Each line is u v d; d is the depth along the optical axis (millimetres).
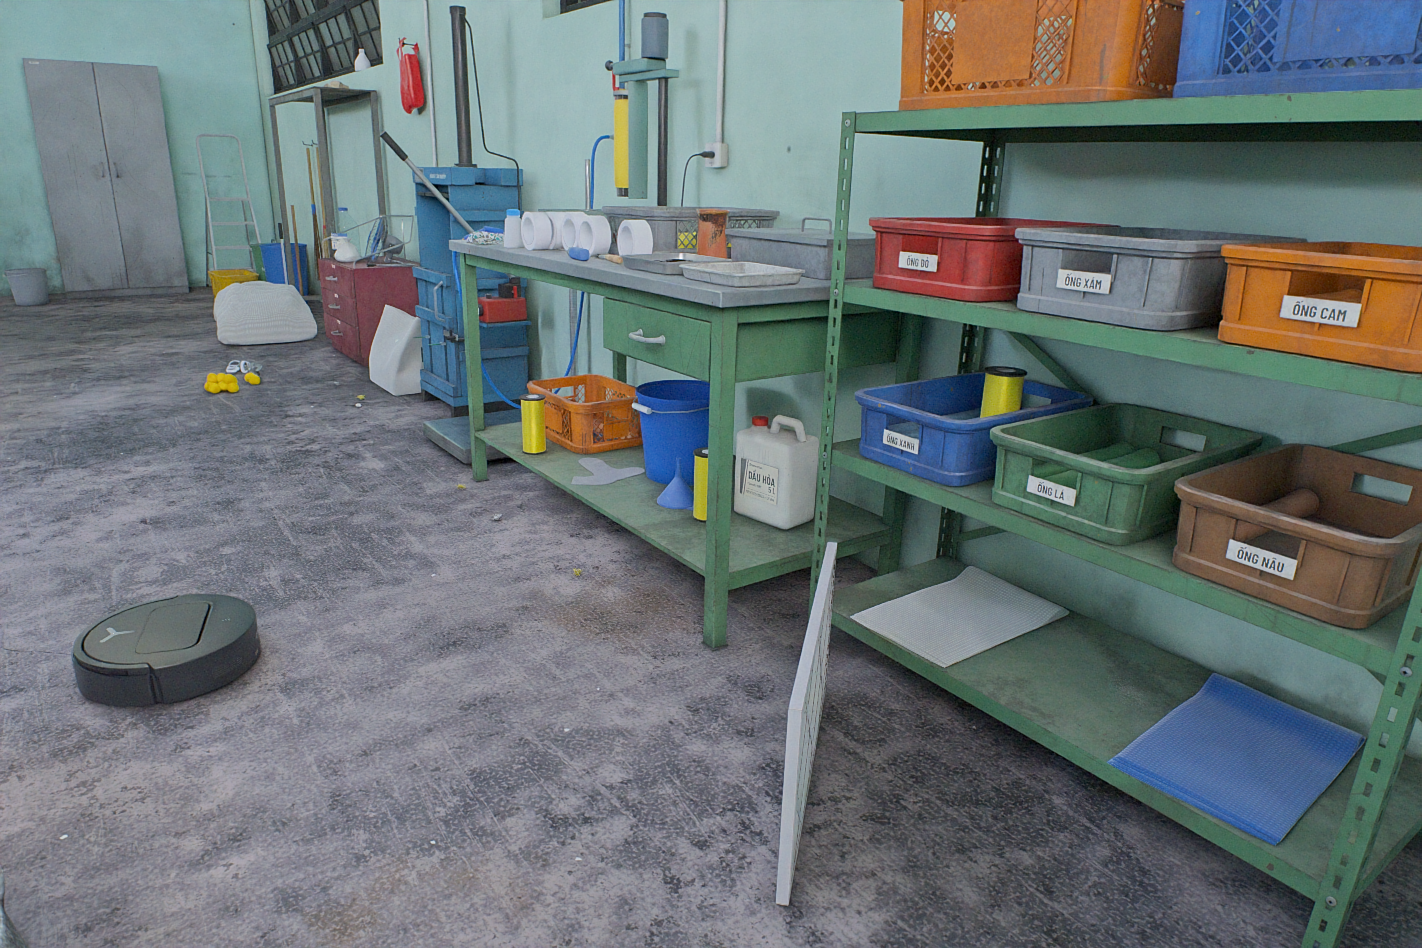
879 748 1736
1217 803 1368
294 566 2455
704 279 1921
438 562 2507
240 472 3195
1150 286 1297
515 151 3950
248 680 1904
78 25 7071
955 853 1466
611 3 3140
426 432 3578
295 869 1392
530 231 2645
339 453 3437
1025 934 1308
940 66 1749
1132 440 1789
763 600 2334
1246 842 1304
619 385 3106
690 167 2927
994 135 1963
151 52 7400
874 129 1654
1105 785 1642
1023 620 1942
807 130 2464
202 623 1935
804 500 2309
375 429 3765
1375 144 1421
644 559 2563
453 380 3924
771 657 2058
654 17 2690
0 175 7049
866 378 2442
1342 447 1515
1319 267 1107
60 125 6831
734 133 2718
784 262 2128
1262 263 1160
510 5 3760
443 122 4567
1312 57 1128
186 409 3999
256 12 7588
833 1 2306
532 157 3826
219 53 7682
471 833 1483
